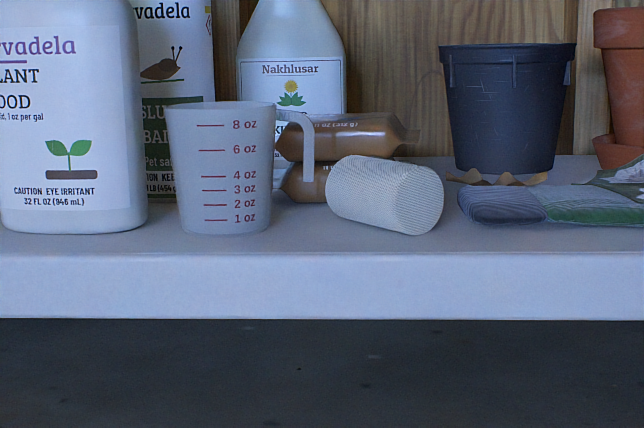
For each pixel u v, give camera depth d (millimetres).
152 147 718
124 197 607
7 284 560
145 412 673
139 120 616
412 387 711
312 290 546
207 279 550
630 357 766
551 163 854
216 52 1000
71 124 591
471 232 593
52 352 809
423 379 727
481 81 816
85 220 604
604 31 804
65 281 557
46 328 878
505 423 641
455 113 852
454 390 703
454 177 772
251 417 660
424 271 538
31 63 587
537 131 826
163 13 697
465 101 834
